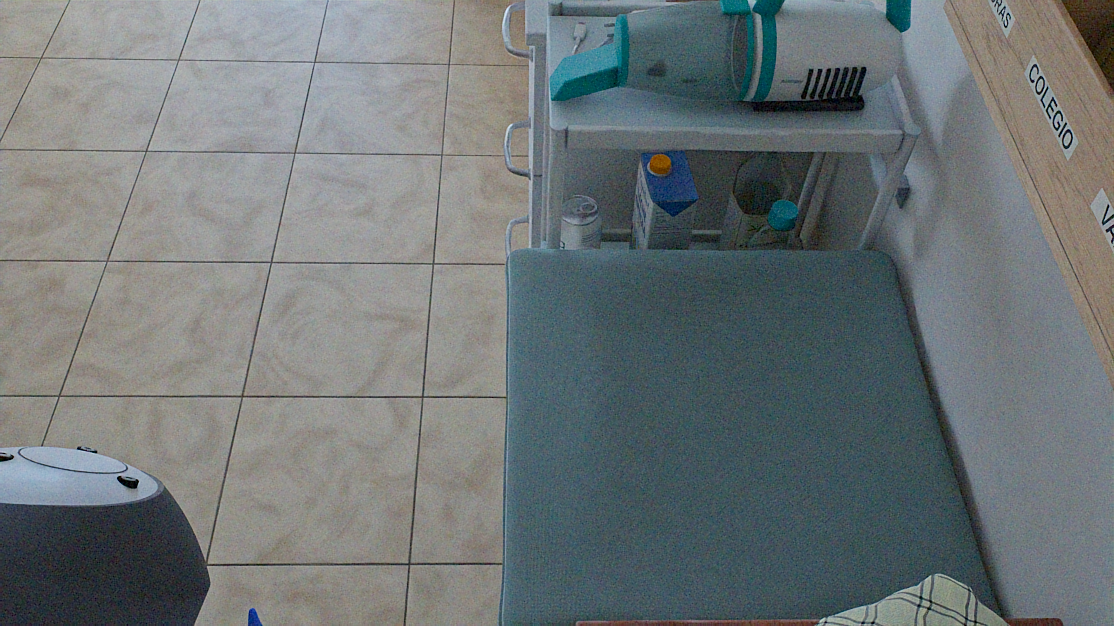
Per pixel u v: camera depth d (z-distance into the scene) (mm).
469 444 1804
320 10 2616
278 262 2063
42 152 2243
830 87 1010
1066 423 780
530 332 1029
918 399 995
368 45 2530
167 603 300
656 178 1256
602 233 1442
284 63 2473
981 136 927
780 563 884
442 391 1874
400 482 1750
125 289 2003
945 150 1006
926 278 1051
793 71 992
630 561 875
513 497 912
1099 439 736
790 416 996
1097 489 738
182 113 2342
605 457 936
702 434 972
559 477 923
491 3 2662
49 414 1813
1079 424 762
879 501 928
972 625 692
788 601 855
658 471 939
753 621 744
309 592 1619
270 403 1844
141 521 304
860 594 861
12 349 1901
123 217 2128
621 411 972
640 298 1065
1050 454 804
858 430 981
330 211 2159
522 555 874
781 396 1011
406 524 1700
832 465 958
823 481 947
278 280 2031
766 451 969
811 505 929
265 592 1616
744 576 872
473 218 2160
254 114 2349
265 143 2287
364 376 1890
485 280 2050
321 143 2294
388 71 2467
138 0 2616
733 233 1329
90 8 2587
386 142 2303
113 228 2105
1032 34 688
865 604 855
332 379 1883
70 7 2587
